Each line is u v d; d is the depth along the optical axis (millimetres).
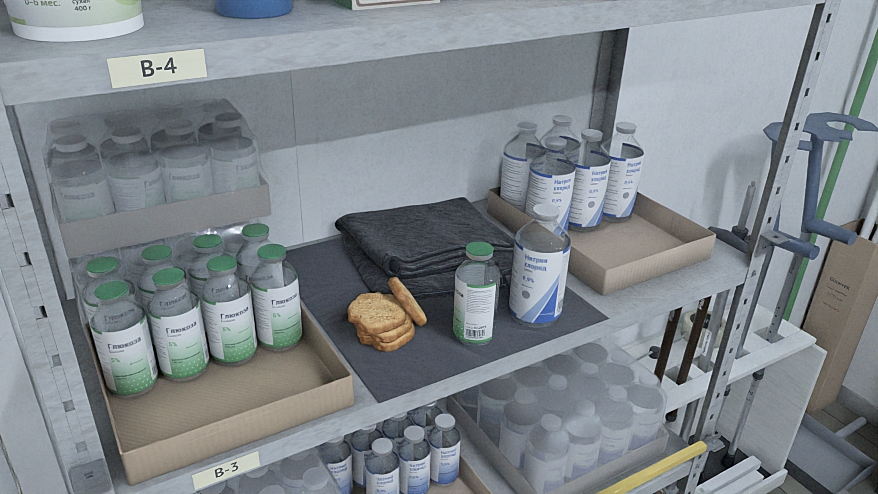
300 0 701
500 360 915
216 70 568
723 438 2147
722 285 1112
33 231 550
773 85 1619
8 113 858
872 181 2064
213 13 641
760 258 1130
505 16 685
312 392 786
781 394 1934
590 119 1362
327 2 696
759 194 1791
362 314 906
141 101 938
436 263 1058
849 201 2047
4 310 956
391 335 903
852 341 2169
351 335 943
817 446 2146
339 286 1044
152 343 889
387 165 1181
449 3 708
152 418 798
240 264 903
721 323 1784
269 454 783
